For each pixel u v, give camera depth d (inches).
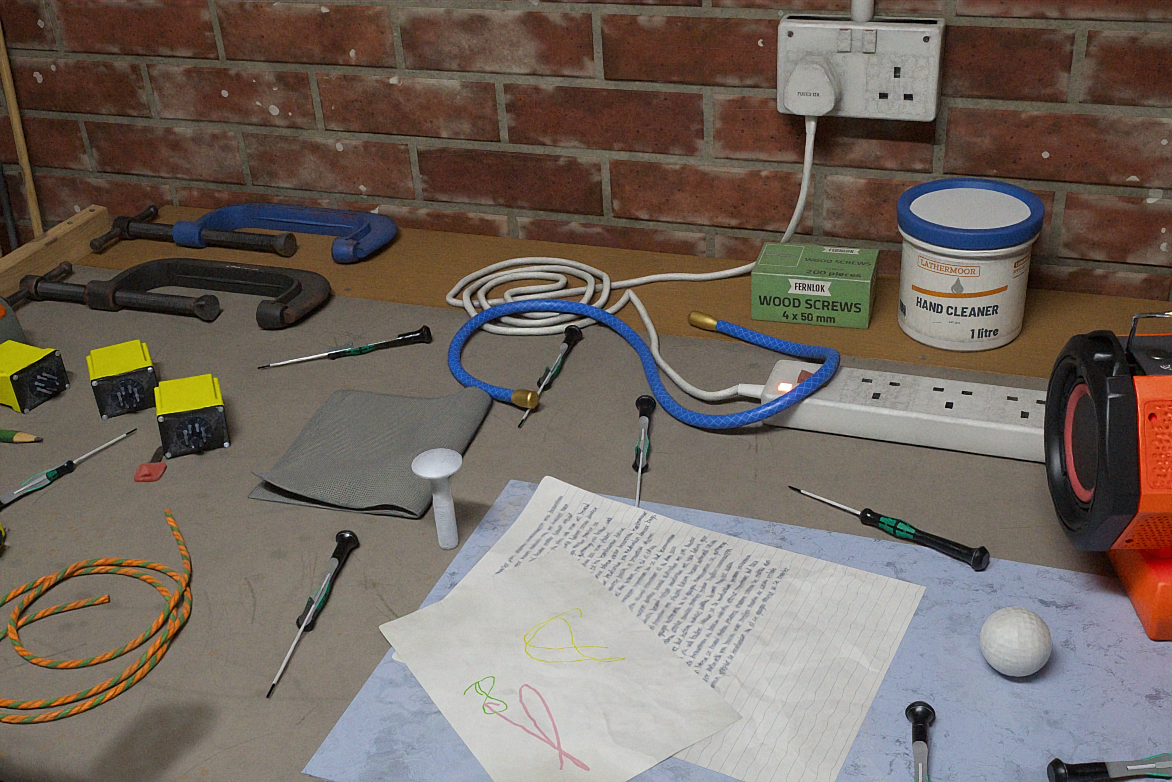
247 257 56.38
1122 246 47.50
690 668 32.53
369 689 32.67
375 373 46.77
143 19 57.59
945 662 32.22
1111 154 46.03
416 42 53.47
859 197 50.13
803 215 51.29
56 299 53.85
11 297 52.47
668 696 31.74
